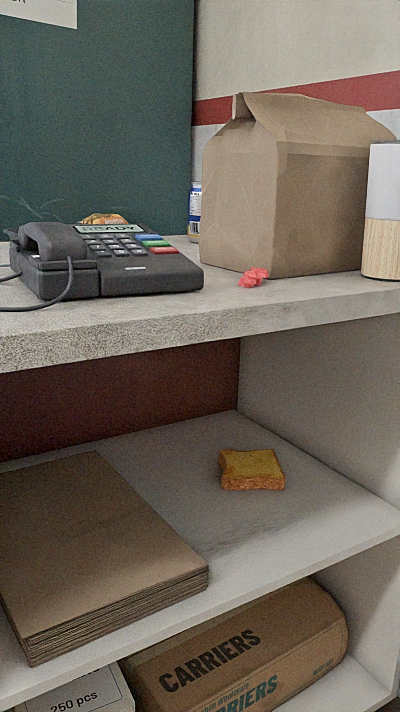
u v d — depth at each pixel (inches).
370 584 45.02
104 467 41.48
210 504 40.90
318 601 46.98
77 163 52.60
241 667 40.54
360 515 40.13
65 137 51.40
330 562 35.93
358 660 47.45
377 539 38.02
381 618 44.52
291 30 45.15
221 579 33.45
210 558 35.23
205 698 38.06
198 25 55.56
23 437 46.20
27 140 49.79
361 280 32.46
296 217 31.46
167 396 52.61
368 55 39.33
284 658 42.14
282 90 46.96
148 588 29.79
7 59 47.24
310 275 33.55
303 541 37.12
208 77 55.37
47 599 28.73
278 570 34.35
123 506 36.84
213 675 39.84
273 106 32.45
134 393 50.63
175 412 53.60
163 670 40.14
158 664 40.61
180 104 56.31
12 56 47.38
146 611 30.40
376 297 29.83
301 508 40.75
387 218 31.26
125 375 49.64
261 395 53.73
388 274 32.15
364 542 37.31
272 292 28.54
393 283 31.85
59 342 21.25
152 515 35.92
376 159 30.99
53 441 47.73
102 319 22.57
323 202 32.29
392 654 44.06
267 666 41.15
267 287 29.72
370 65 39.30
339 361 44.47
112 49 51.45
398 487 41.22
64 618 27.55
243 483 42.61
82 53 50.20
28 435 46.39
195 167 59.51
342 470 45.89
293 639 43.09
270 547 36.43
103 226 32.36
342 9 40.65
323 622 44.86
